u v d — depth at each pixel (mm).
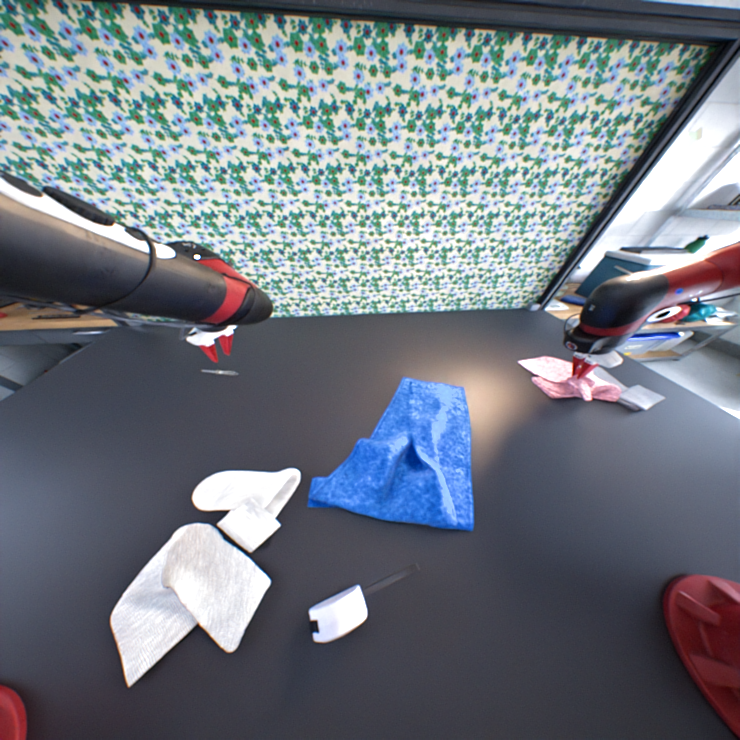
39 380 679
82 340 1116
